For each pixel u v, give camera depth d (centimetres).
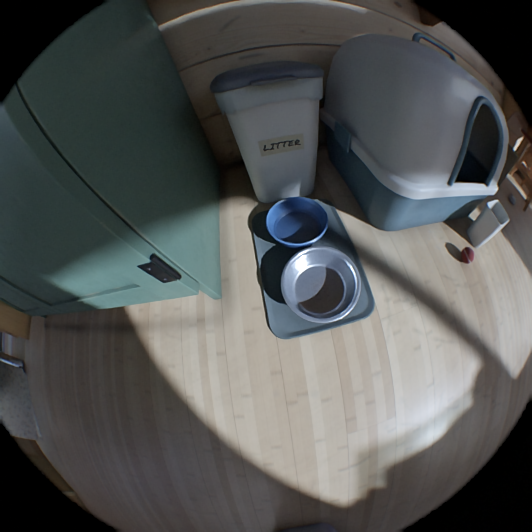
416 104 11.8
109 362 33.8
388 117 17.1
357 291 27.2
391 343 25.7
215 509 13.0
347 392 24.0
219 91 19.3
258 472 19.0
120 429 24.7
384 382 23.0
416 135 15.0
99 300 25.3
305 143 29.9
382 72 12.9
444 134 12.2
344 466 16.6
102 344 36.5
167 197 22.1
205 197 37.7
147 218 17.4
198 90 32.3
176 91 25.7
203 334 33.6
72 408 26.9
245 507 13.5
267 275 36.3
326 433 21.2
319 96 21.2
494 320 17.6
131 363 33.0
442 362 20.4
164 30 13.4
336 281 32.6
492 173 13.3
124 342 35.7
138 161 16.0
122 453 20.8
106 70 7.0
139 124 15.5
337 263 32.3
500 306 17.7
